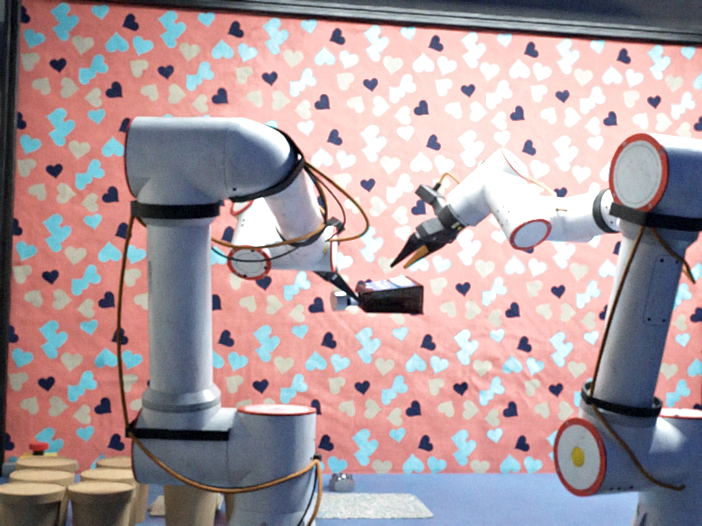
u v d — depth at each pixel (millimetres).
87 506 1518
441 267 2355
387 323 2331
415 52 2357
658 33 2433
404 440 2331
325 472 2300
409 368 2337
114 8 2247
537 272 2393
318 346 2304
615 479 1472
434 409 2345
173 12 2268
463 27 2368
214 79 2280
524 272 2388
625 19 2708
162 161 1388
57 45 2226
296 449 1450
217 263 2271
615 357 1469
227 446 1448
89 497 1512
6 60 2179
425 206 2352
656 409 1474
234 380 2271
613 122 2433
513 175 1830
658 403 1525
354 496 2046
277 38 2305
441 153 2362
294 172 1418
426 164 2355
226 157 1379
